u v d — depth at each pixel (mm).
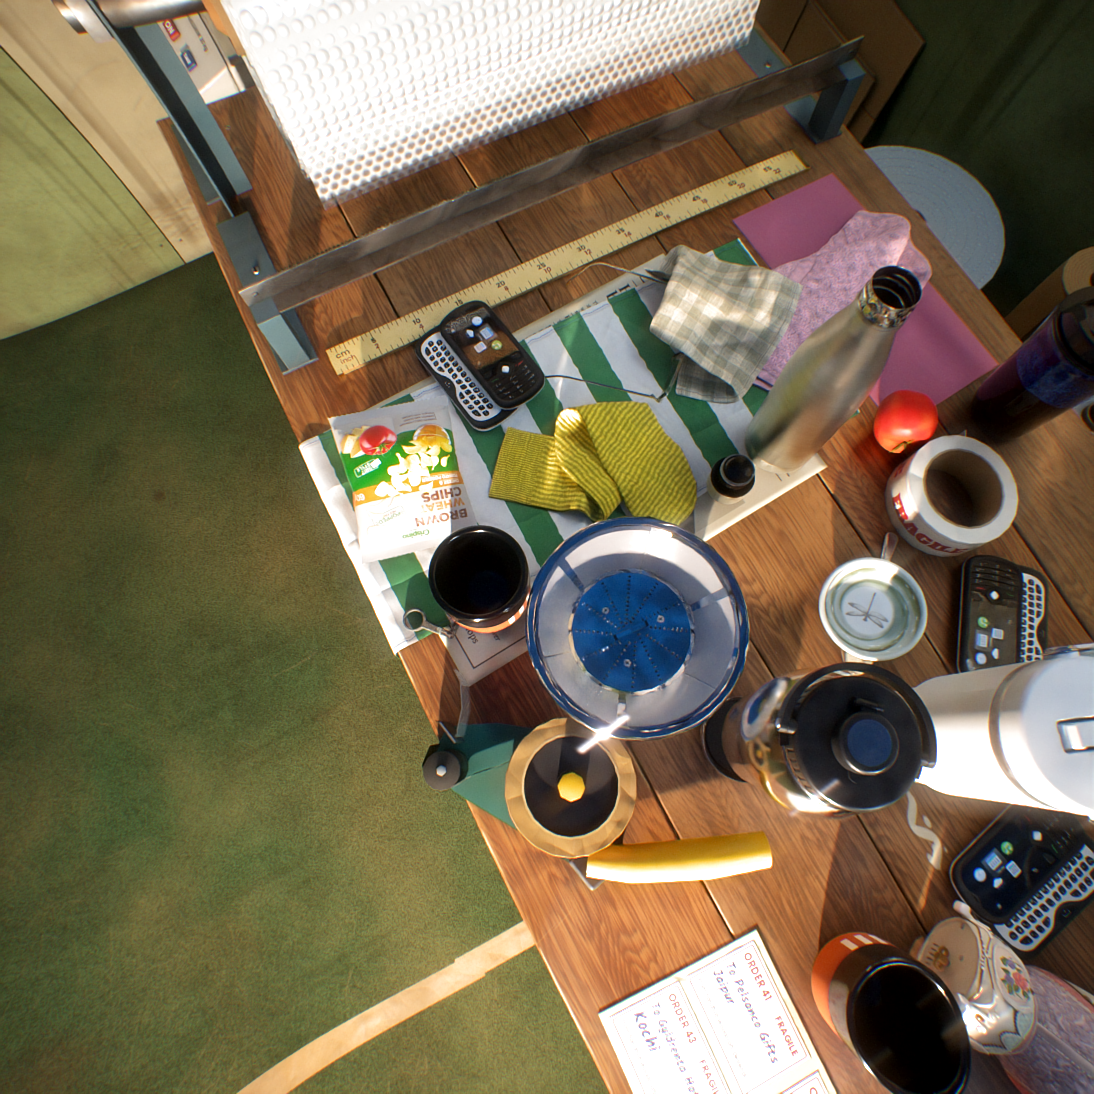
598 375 699
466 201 638
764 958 552
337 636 1416
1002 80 1121
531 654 548
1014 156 1148
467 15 539
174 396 1562
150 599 1430
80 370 1578
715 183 765
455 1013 1226
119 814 1309
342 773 1341
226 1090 1190
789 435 587
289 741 1356
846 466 677
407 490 615
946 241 1120
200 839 1300
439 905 1278
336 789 1333
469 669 615
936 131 1252
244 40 516
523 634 624
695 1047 532
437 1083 1193
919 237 757
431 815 1323
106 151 1347
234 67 969
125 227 1496
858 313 453
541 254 740
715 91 812
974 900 550
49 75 1233
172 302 1633
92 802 1314
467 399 677
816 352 502
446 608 533
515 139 784
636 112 800
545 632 566
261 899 1273
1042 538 660
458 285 727
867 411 694
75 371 1578
